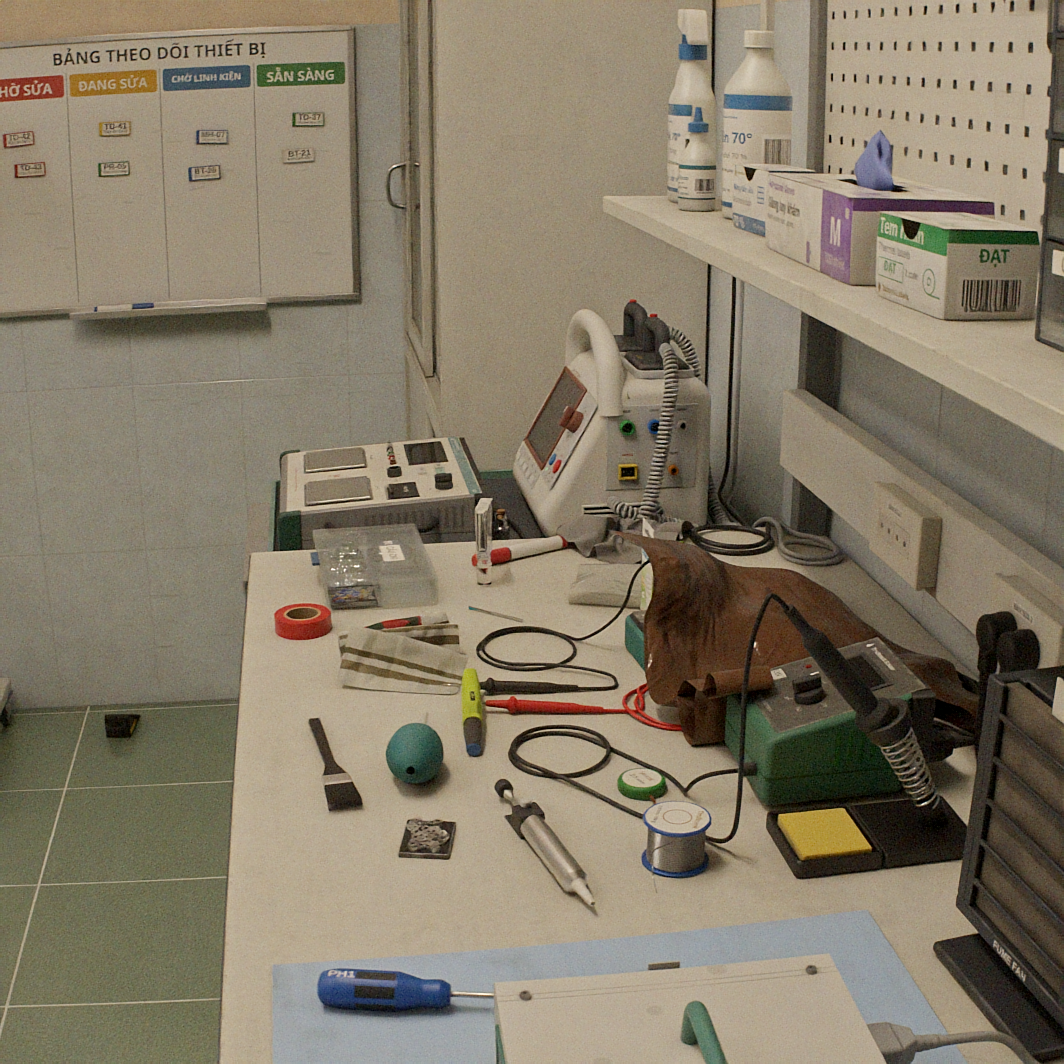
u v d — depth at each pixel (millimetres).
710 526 1880
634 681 1439
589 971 971
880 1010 918
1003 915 927
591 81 2223
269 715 1364
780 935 1008
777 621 1470
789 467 1786
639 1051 775
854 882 1076
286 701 1394
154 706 3452
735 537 1864
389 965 978
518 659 1493
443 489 2001
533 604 1641
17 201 3018
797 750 1165
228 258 3134
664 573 1411
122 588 3366
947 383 810
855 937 1002
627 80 2231
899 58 1452
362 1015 923
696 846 1090
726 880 1085
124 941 2501
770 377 2088
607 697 1404
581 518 1810
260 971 971
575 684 1433
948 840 1105
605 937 1014
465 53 2180
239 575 3399
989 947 965
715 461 2406
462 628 1573
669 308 2365
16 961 2424
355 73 3060
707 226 1418
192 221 3095
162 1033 2251
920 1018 908
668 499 2006
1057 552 1270
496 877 1093
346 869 1102
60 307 3111
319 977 930
